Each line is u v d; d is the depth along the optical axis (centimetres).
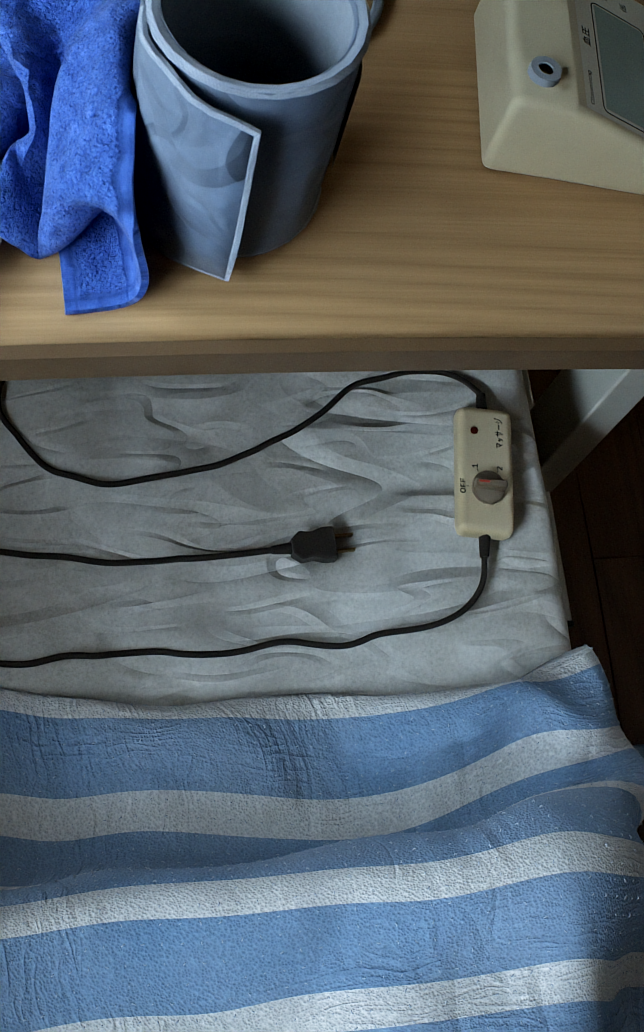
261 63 61.3
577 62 62.9
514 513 101.5
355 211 64.9
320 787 89.7
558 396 122.9
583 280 66.0
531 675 95.1
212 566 95.4
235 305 61.6
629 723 138.8
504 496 99.0
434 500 100.3
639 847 82.7
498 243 65.8
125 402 98.5
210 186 53.7
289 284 62.6
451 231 65.5
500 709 90.8
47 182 56.7
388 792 89.9
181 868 84.7
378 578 97.5
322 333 61.9
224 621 93.8
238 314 61.5
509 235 66.2
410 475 101.1
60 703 88.4
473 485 98.4
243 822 87.6
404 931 73.5
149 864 84.6
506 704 91.0
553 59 61.8
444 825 89.1
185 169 53.9
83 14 59.8
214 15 57.4
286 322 61.8
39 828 85.0
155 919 71.3
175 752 86.3
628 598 144.2
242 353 60.2
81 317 59.9
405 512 99.7
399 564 98.2
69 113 55.9
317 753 90.6
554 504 146.7
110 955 70.3
